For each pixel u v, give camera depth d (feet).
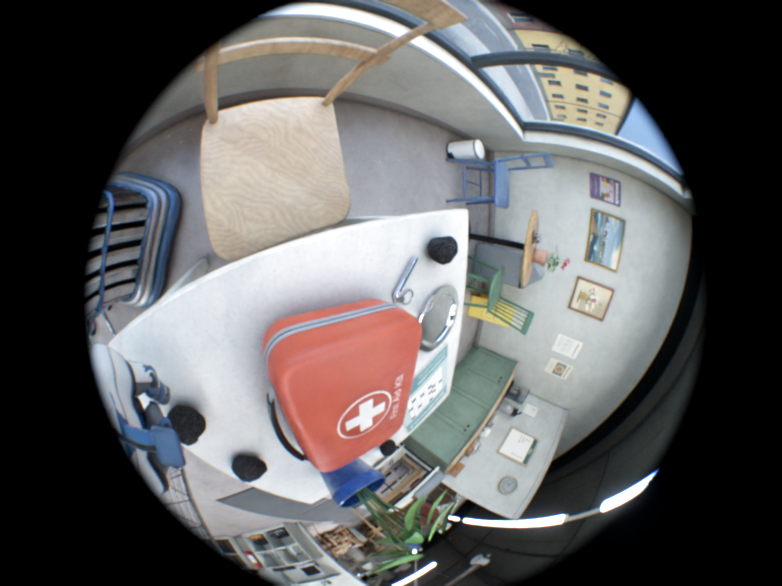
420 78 1.641
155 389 0.183
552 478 7.007
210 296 0.424
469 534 9.111
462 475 5.640
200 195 1.406
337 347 0.523
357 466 0.959
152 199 0.590
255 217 1.131
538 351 7.681
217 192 0.836
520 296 7.646
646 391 2.545
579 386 6.113
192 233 1.501
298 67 0.925
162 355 0.289
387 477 9.788
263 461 0.603
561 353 6.709
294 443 0.802
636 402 3.014
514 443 6.337
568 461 6.664
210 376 0.450
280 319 0.597
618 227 3.316
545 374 7.628
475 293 8.407
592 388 5.491
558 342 6.732
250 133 0.807
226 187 0.875
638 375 3.192
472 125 3.545
